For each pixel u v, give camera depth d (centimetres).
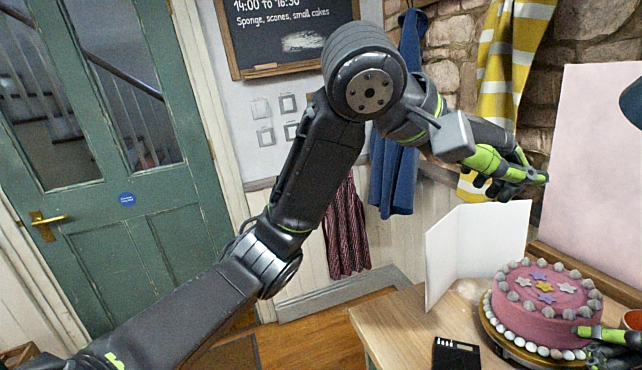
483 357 56.7
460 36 109.0
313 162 29.6
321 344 170.8
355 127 27.0
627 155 58.1
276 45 139.4
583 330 40.7
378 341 63.2
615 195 61.6
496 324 55.5
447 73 119.8
